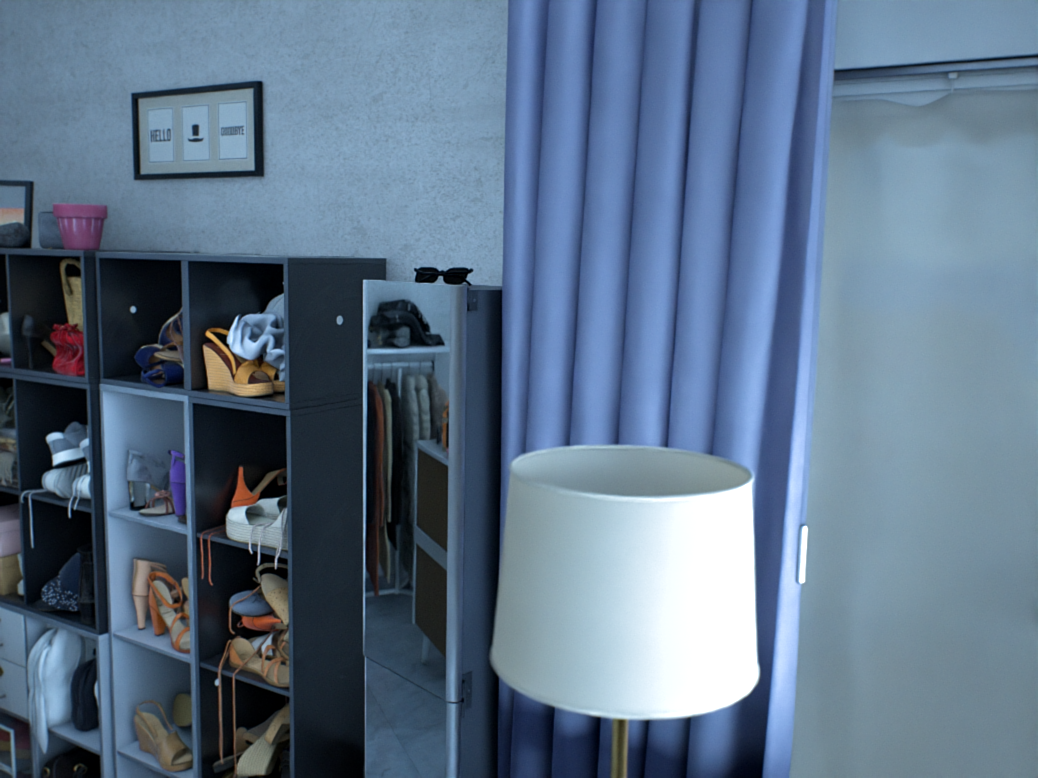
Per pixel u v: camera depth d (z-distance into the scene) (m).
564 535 1.192
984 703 2.001
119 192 3.209
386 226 2.651
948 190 1.947
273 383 2.491
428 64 2.525
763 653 1.854
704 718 1.834
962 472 1.995
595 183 1.843
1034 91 1.840
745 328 1.714
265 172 2.862
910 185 1.957
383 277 2.578
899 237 1.975
